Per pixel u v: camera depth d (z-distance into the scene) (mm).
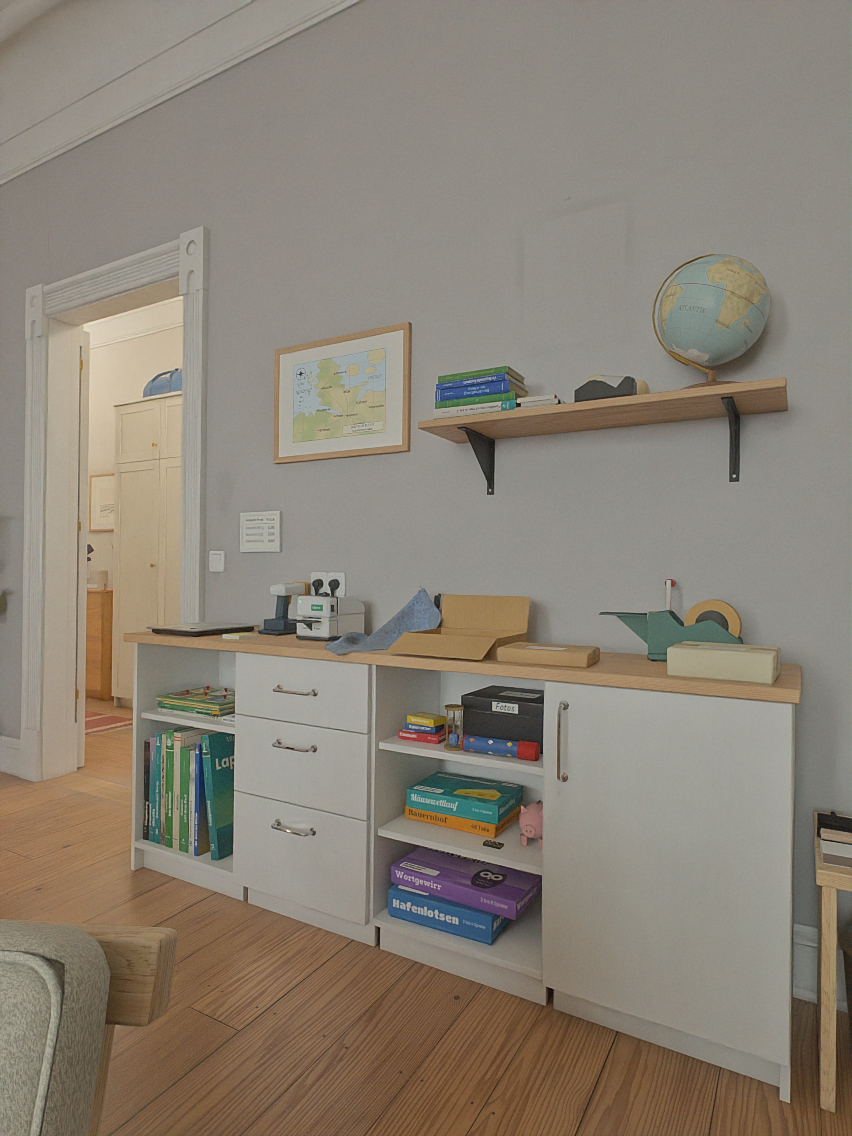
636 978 1382
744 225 1669
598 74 1857
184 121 2698
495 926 1632
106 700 5102
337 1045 1402
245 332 2518
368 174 2243
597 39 1859
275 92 2455
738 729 1291
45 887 2086
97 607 5084
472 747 1641
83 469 3350
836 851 1266
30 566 3176
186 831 2124
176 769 2149
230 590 2544
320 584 2298
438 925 1675
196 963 1690
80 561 3341
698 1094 1280
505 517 1983
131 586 4771
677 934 1343
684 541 1732
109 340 5700
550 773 1478
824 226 1583
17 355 3284
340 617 2045
